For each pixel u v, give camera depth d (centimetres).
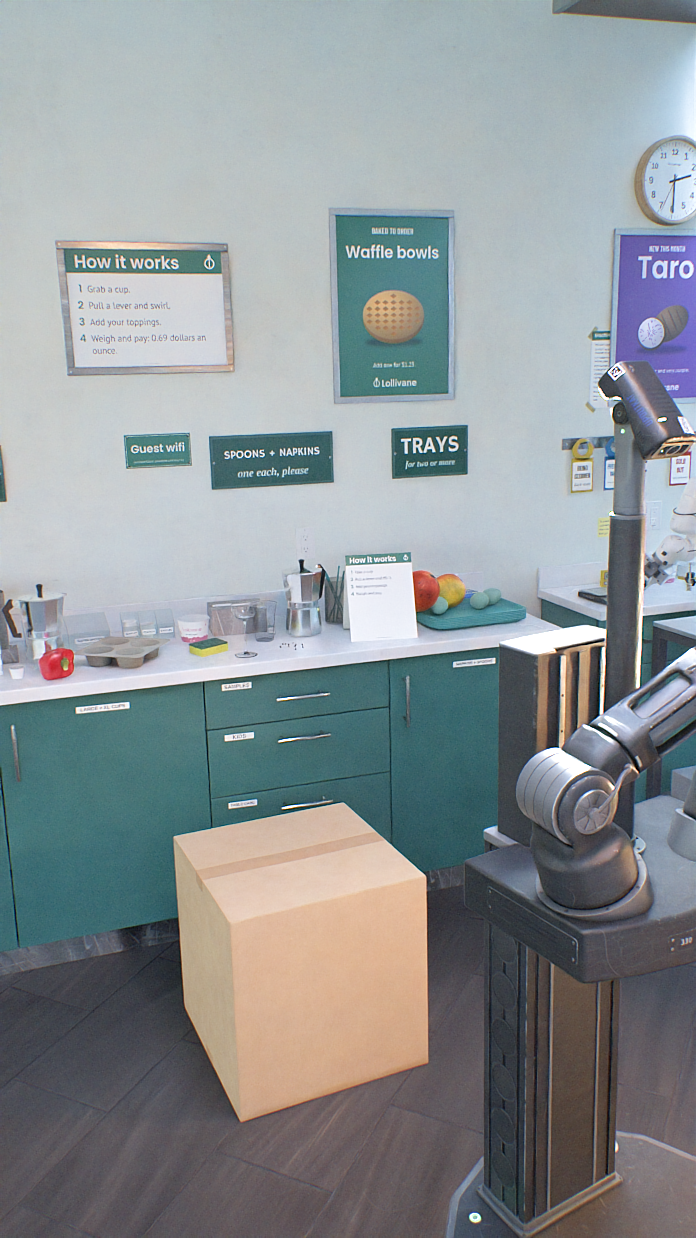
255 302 344.4
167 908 317.9
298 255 345.6
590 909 142.7
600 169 373.4
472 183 359.4
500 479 387.1
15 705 289.9
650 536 413.6
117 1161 235.8
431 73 347.0
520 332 377.0
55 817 300.5
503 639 332.7
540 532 397.3
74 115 315.6
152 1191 226.9
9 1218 221.3
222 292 339.3
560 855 141.1
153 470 345.4
